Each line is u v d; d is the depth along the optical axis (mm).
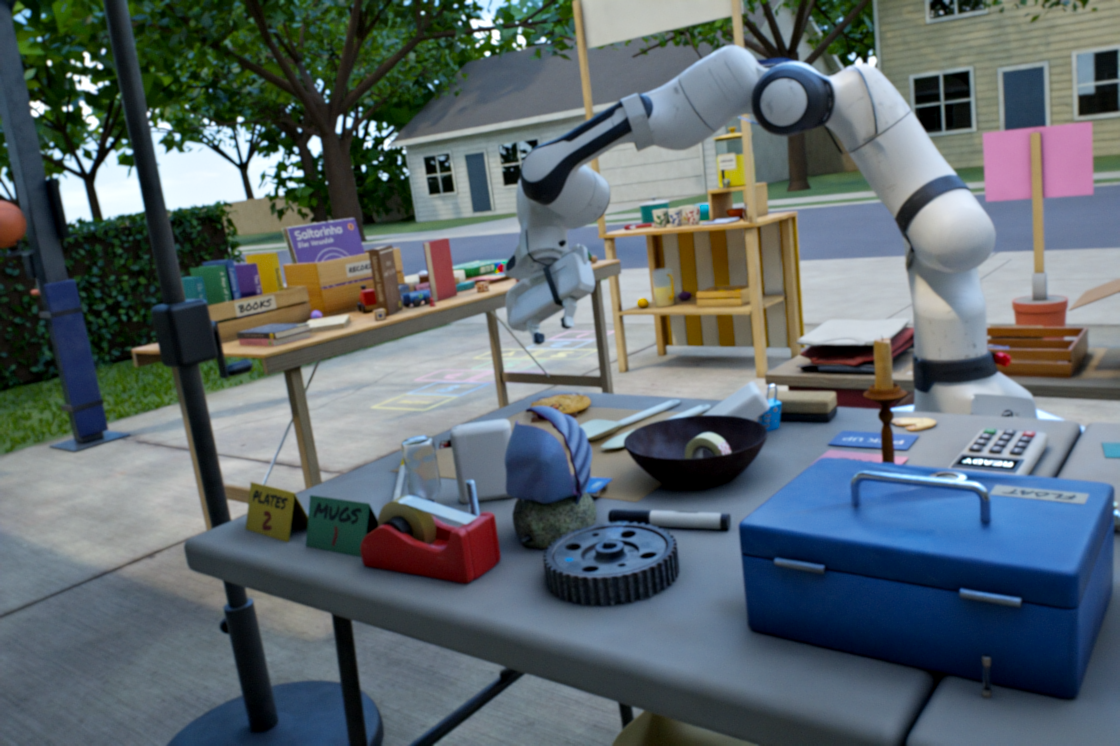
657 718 1487
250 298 2988
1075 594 599
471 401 4944
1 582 3170
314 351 2712
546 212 1636
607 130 1489
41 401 6521
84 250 7843
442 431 4408
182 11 10411
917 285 1492
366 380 5884
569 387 4975
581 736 1898
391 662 2298
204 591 2885
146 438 5061
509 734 1937
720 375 4809
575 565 875
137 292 8166
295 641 2476
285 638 2500
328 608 990
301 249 3343
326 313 3236
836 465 850
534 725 1957
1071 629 604
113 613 2802
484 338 6909
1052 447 1090
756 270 4520
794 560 719
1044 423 1178
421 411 4865
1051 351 2459
